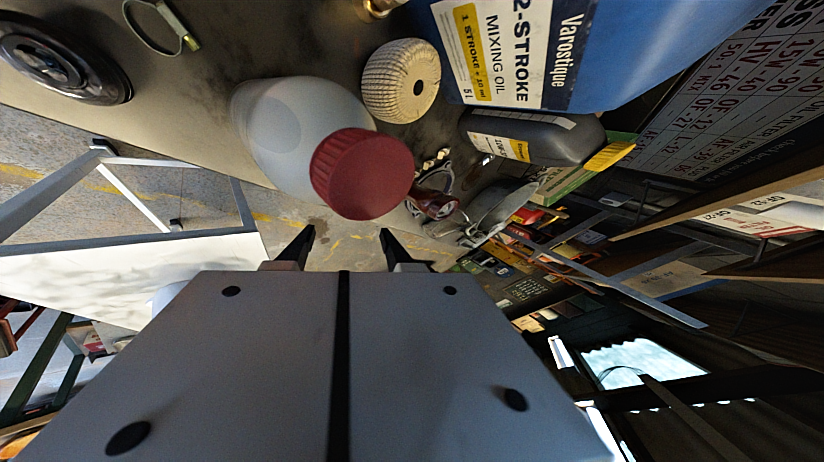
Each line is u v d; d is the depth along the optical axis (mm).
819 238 489
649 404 1816
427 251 3170
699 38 110
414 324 66
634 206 827
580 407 1850
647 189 641
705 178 525
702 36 109
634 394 1879
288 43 161
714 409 1656
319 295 72
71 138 581
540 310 3865
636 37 111
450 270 5535
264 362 51
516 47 149
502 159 470
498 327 69
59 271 273
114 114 151
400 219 491
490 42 156
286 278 78
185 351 51
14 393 723
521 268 4371
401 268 103
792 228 330
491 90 202
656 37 109
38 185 364
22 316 980
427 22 170
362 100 222
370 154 71
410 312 70
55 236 764
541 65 151
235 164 218
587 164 248
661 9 98
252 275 78
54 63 95
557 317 3703
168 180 777
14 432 651
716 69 330
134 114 155
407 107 193
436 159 363
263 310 64
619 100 150
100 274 304
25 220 307
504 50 156
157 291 386
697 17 101
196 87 158
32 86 127
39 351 836
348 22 166
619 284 853
